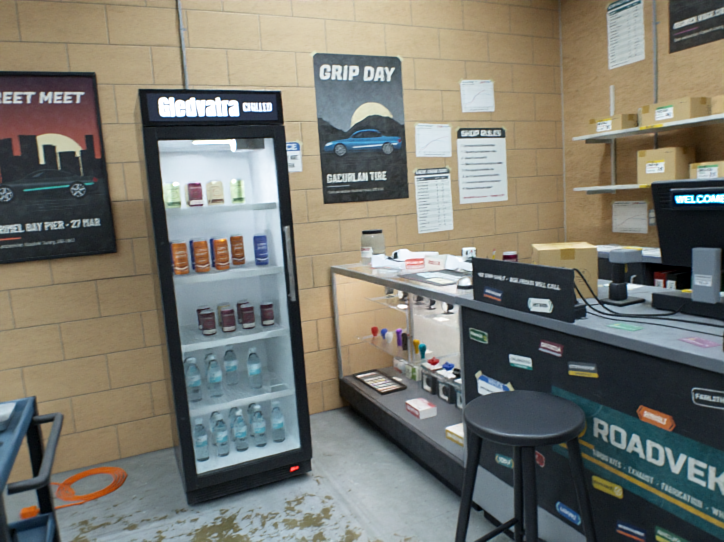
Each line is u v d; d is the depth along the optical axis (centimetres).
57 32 266.8
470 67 371.0
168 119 220.7
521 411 149.7
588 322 156.7
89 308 285.2
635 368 141.0
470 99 373.1
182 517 237.9
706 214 149.6
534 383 177.9
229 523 231.3
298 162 325.9
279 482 263.3
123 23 279.0
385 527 221.5
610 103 368.0
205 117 226.8
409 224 362.3
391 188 353.9
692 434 128.0
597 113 380.6
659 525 139.2
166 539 222.3
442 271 274.3
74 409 286.5
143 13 282.5
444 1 357.7
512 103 388.8
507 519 199.9
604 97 373.6
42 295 275.3
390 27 343.0
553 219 415.4
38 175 269.1
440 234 373.4
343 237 343.1
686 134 323.0
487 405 155.1
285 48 316.2
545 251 189.3
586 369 156.5
